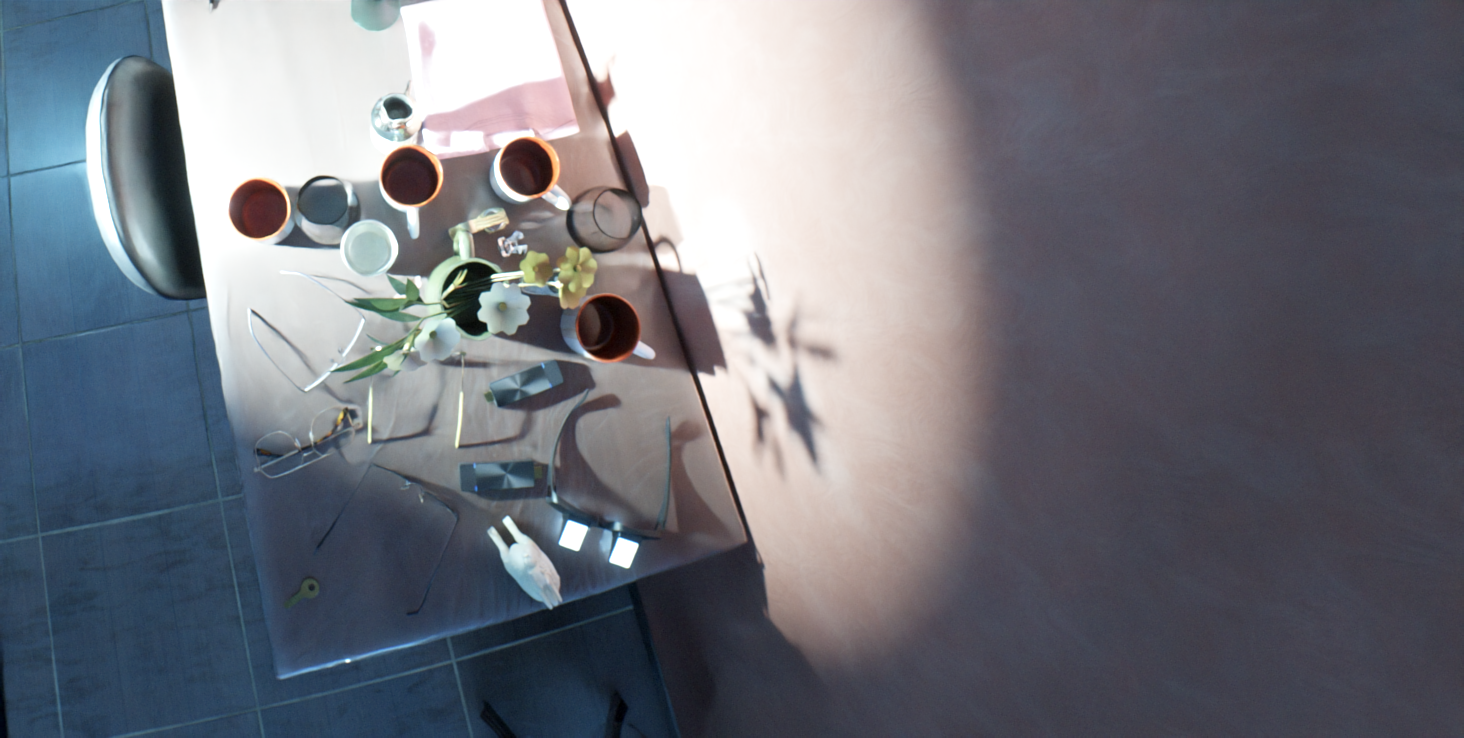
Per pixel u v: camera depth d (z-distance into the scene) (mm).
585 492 839
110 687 1332
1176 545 315
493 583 799
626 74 950
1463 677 206
